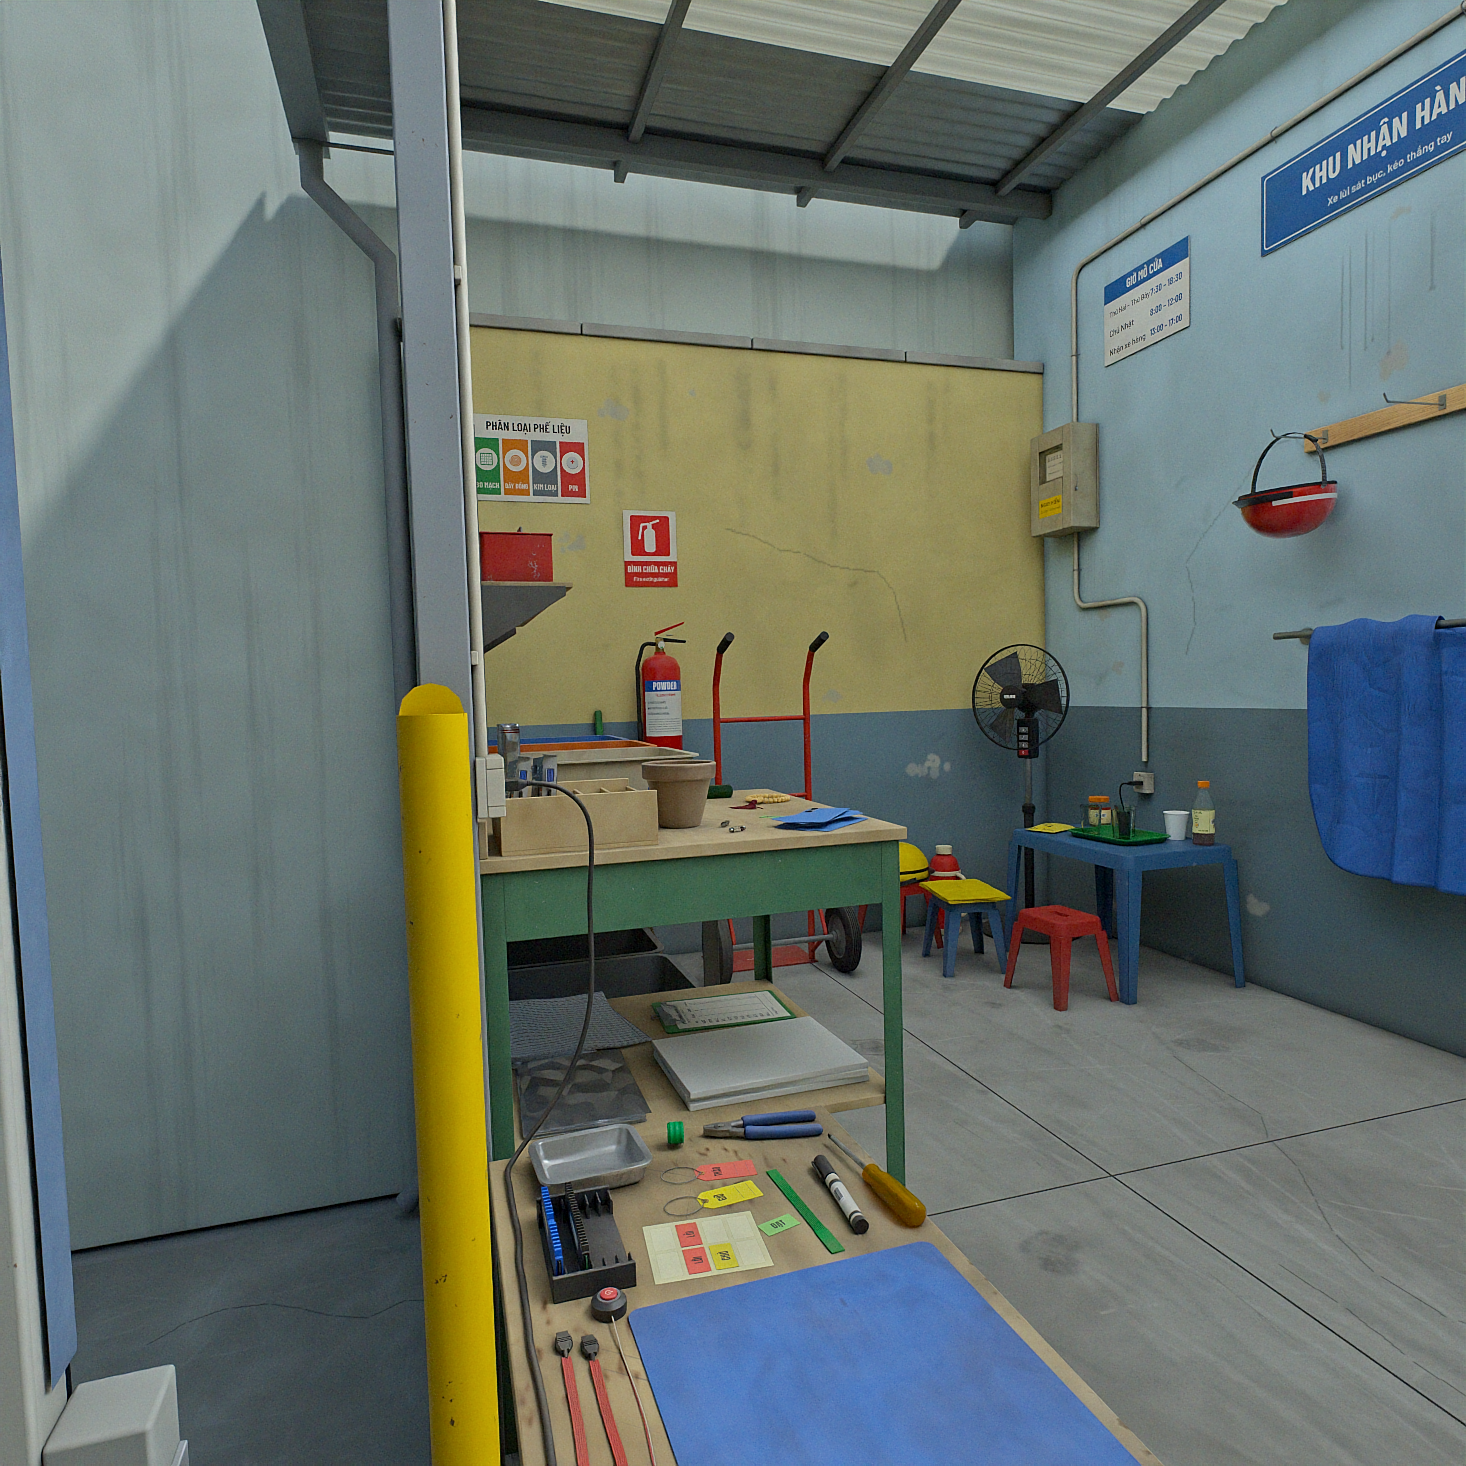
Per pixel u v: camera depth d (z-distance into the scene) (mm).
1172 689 3335
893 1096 1395
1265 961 3007
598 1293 850
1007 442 3918
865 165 3612
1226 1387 1328
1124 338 3476
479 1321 583
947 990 3077
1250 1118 2130
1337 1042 2552
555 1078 1463
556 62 2967
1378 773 2488
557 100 3173
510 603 1859
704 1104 1363
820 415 3665
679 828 1424
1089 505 3640
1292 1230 1698
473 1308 580
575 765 1952
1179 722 3310
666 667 3352
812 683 3706
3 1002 414
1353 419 2624
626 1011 1790
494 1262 1150
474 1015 579
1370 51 2550
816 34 2886
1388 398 2545
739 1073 1413
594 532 3424
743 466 3582
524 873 1219
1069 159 3614
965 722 3918
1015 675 3699
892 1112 1395
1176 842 3100
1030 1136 2076
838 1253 925
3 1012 414
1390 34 2496
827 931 3391
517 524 3342
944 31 2870
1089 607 3712
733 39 2893
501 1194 1052
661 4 2741
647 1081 1466
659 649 3399
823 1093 1405
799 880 1334
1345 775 2550
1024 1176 1909
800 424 3642
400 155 1063
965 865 3948
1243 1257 1623
